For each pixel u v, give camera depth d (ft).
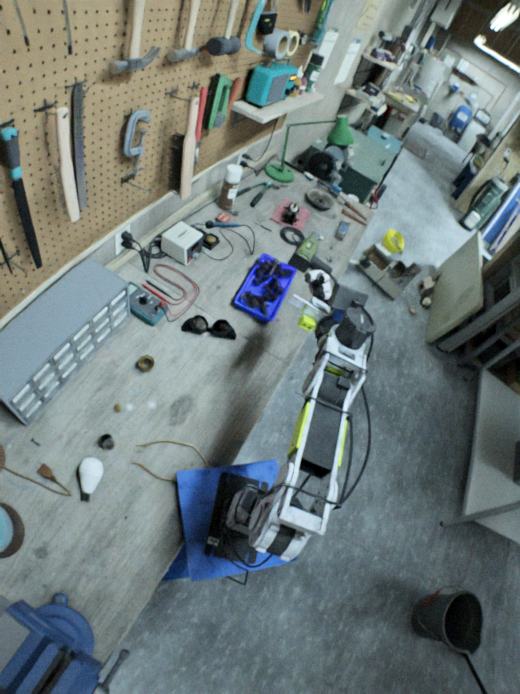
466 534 6.217
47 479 2.430
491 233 13.557
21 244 2.197
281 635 4.450
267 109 3.774
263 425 6.405
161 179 3.447
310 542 5.452
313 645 4.441
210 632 4.239
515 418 7.460
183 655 3.921
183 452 2.909
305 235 5.011
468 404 8.219
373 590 5.194
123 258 3.729
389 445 6.922
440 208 14.155
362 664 4.364
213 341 3.598
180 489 2.623
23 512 2.220
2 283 2.211
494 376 8.010
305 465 1.642
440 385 8.266
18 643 1.462
